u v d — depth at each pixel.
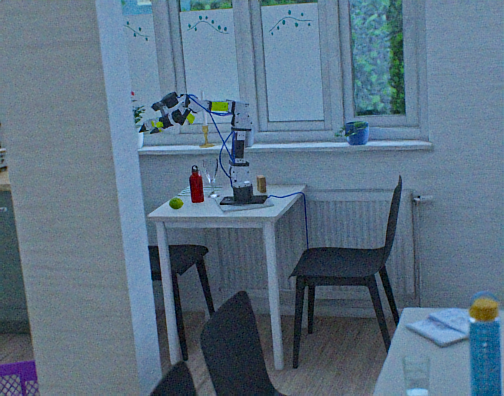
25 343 4.919
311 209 4.740
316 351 4.524
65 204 2.605
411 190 4.602
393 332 4.684
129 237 2.624
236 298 2.940
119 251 2.594
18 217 2.660
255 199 4.351
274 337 4.299
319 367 4.341
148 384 2.749
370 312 4.885
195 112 4.210
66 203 2.603
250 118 4.276
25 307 4.941
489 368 2.199
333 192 4.687
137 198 2.675
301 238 4.699
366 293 4.770
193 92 5.024
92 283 2.645
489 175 4.541
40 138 2.575
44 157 2.586
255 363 2.989
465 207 4.614
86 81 2.491
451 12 4.399
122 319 2.647
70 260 2.647
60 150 2.566
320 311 4.965
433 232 4.692
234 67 4.922
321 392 4.086
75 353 2.722
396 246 4.665
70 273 2.658
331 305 4.951
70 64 2.492
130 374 2.686
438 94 4.512
